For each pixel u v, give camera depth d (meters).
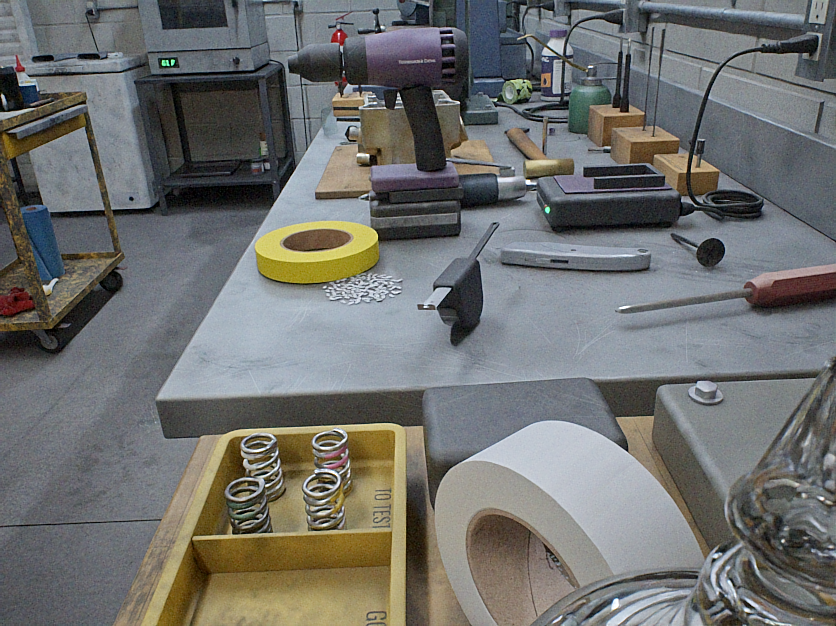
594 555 0.244
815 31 0.796
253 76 3.727
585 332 0.616
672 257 0.770
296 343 0.618
